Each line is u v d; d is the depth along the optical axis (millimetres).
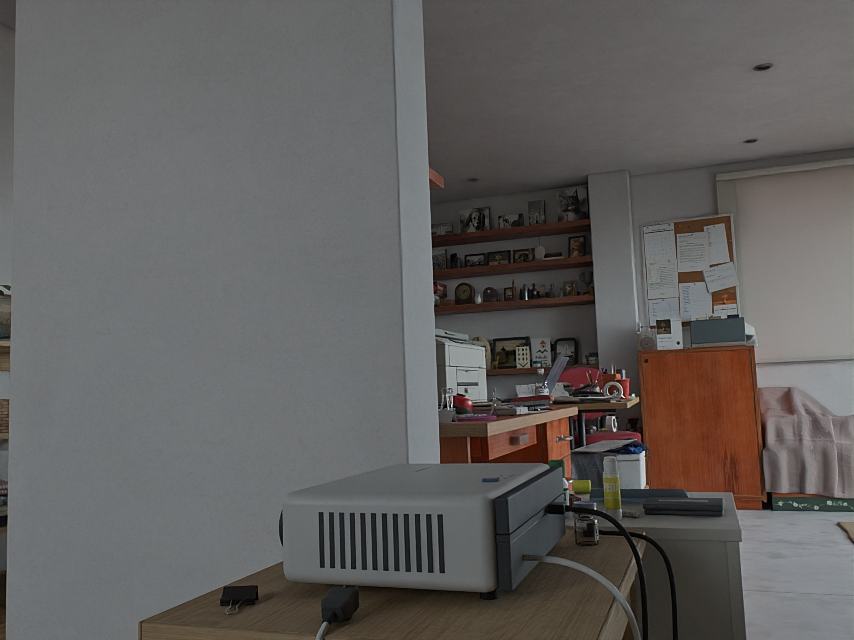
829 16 3326
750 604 2807
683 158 5342
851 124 4758
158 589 1291
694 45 3562
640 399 5399
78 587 1348
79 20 1455
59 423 1393
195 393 1297
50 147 1454
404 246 1204
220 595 762
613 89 4053
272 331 1256
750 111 4461
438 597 724
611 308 5518
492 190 6003
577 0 3107
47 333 1420
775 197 5361
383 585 714
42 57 1480
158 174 1362
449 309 5945
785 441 4818
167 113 1366
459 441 1769
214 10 1349
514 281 6058
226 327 1287
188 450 1293
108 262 1384
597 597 703
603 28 3358
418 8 1351
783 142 5067
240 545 1244
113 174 1397
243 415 1262
